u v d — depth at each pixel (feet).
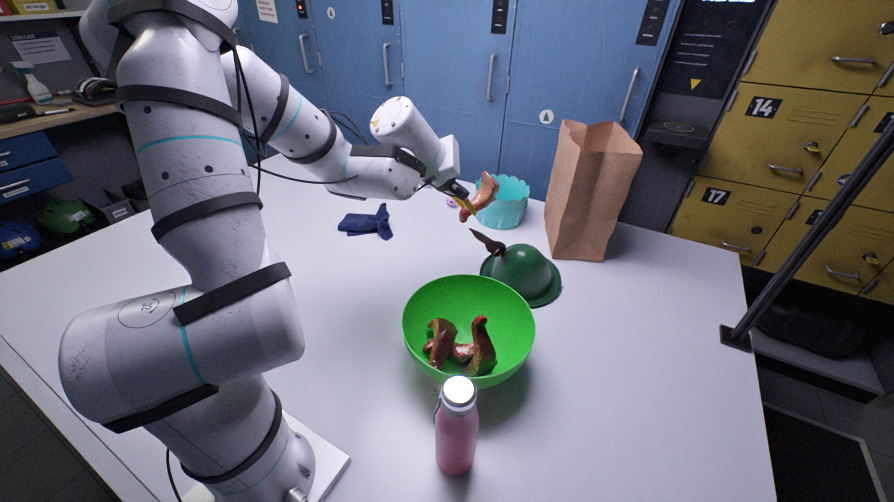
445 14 4.570
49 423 4.698
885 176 3.601
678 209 4.765
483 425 2.318
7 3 5.791
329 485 1.992
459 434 1.790
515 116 4.814
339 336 2.877
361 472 2.095
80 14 6.355
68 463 4.318
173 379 1.144
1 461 4.331
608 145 3.711
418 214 4.342
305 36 5.758
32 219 7.274
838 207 2.119
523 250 3.071
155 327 1.133
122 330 1.113
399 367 2.654
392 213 4.356
